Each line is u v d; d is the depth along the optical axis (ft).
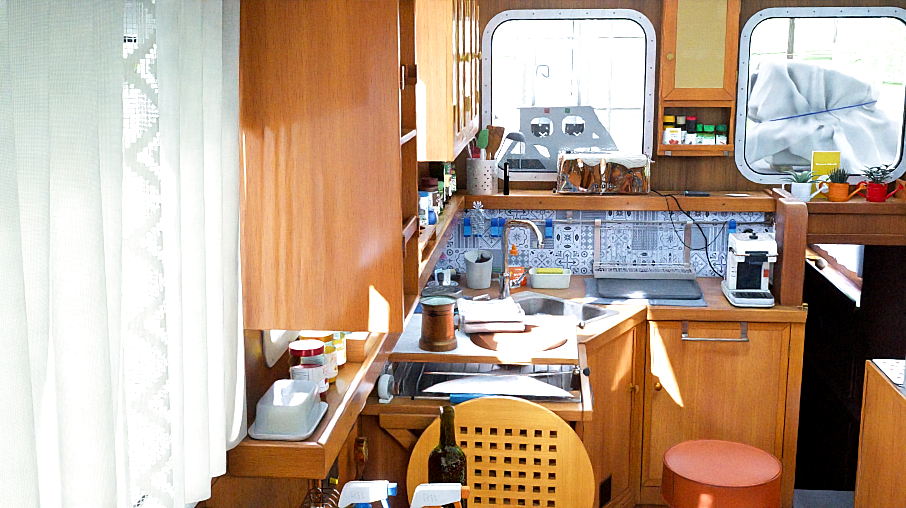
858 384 17.227
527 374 9.285
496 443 9.060
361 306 5.211
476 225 13.557
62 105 3.189
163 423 4.008
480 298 12.467
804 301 20.686
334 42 4.948
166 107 3.994
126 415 3.952
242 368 5.251
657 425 12.772
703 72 13.864
